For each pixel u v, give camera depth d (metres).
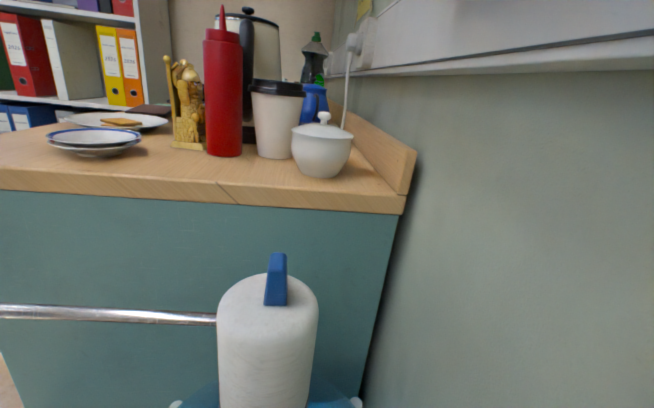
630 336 0.143
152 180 0.346
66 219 0.356
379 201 0.385
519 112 0.223
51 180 0.335
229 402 0.204
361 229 0.401
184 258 0.393
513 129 0.228
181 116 0.467
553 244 0.187
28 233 0.359
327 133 0.384
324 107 0.860
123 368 0.458
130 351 0.446
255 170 0.413
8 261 0.371
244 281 0.220
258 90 0.426
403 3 0.381
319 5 1.530
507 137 0.234
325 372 0.505
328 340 0.476
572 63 0.151
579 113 0.176
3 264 0.372
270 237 0.392
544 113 0.201
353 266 0.424
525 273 0.208
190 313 0.205
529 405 0.197
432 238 0.343
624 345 0.145
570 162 0.180
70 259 0.378
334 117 1.035
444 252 0.315
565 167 0.183
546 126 0.199
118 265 0.387
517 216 0.218
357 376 0.517
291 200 0.372
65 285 0.392
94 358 0.445
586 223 0.168
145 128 0.538
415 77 0.425
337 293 0.440
